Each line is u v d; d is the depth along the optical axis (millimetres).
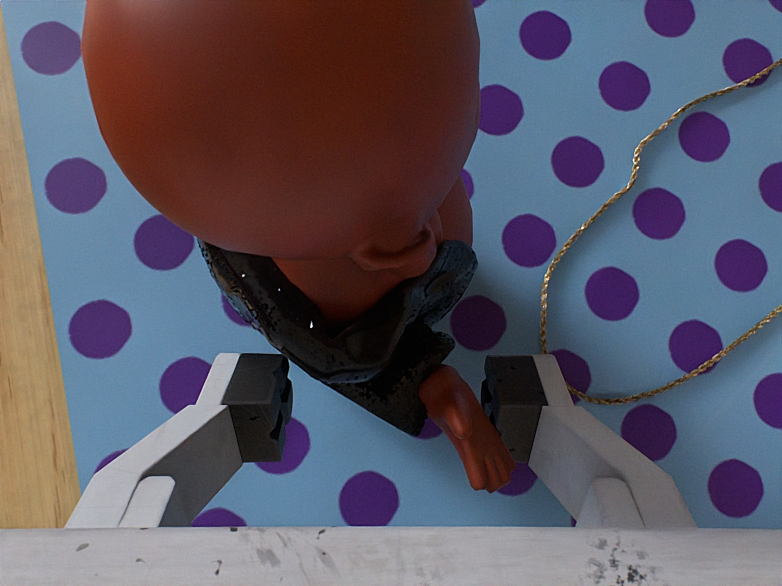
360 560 67
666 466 162
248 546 69
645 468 88
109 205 159
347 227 61
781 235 173
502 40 174
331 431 156
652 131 174
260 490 153
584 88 174
